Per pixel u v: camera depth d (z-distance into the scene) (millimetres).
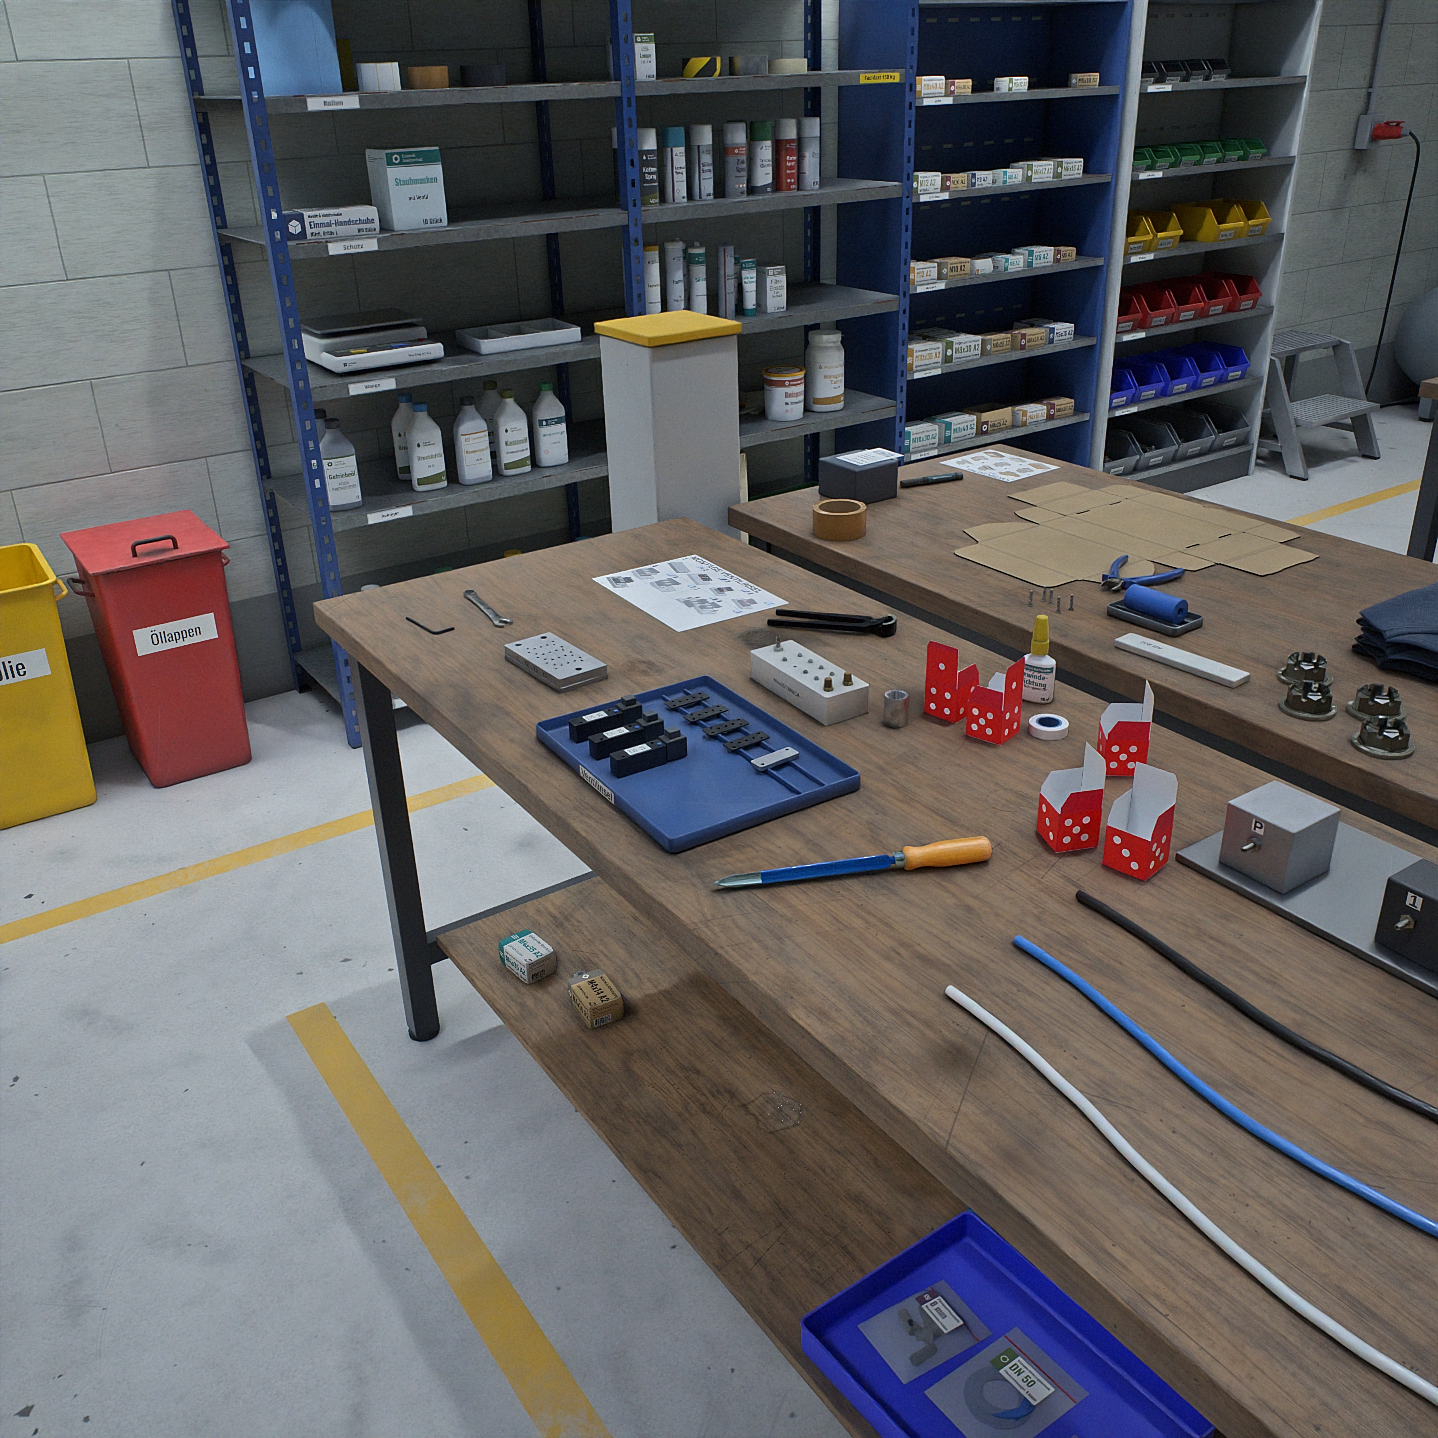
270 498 3893
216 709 3592
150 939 2966
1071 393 5252
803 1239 1871
